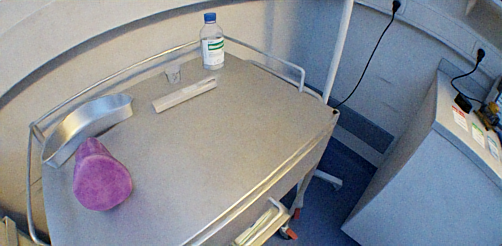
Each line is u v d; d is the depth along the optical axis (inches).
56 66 13.92
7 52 7.48
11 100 10.71
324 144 18.08
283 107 17.12
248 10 28.45
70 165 12.02
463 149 13.43
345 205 45.87
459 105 17.66
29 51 9.50
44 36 10.11
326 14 39.26
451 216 16.80
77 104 17.95
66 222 8.91
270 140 14.52
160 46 22.41
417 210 21.45
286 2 32.76
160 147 13.78
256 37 33.17
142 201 10.83
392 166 28.57
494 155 11.61
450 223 17.08
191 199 11.20
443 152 16.02
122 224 9.64
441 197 17.67
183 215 10.47
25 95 12.08
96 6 12.59
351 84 44.18
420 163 19.04
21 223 15.01
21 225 15.02
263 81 19.87
